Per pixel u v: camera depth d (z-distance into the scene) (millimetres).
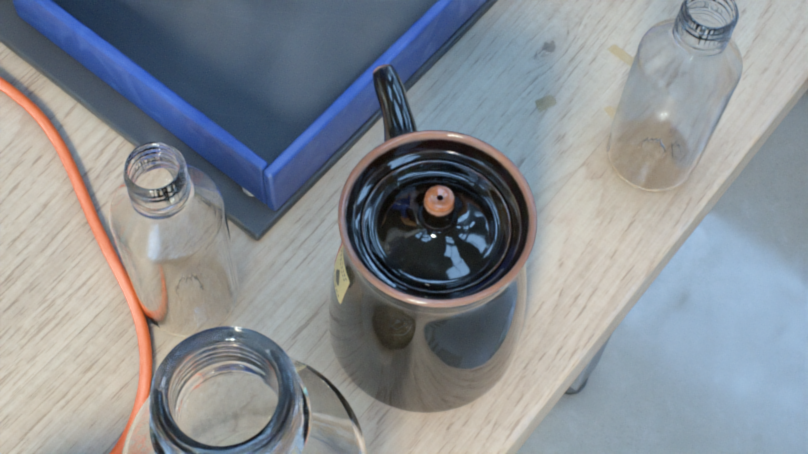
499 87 615
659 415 1478
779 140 1668
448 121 605
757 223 1606
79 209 577
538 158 596
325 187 585
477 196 476
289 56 614
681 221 581
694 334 1529
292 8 628
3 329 547
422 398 516
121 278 554
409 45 580
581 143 600
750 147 603
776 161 1652
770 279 1568
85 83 604
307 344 547
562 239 575
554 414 1475
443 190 450
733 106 613
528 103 611
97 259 565
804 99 1701
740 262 1578
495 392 538
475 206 472
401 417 532
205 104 599
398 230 466
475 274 462
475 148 478
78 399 533
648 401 1486
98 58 583
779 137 1670
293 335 549
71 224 573
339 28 623
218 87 604
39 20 602
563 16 637
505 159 472
